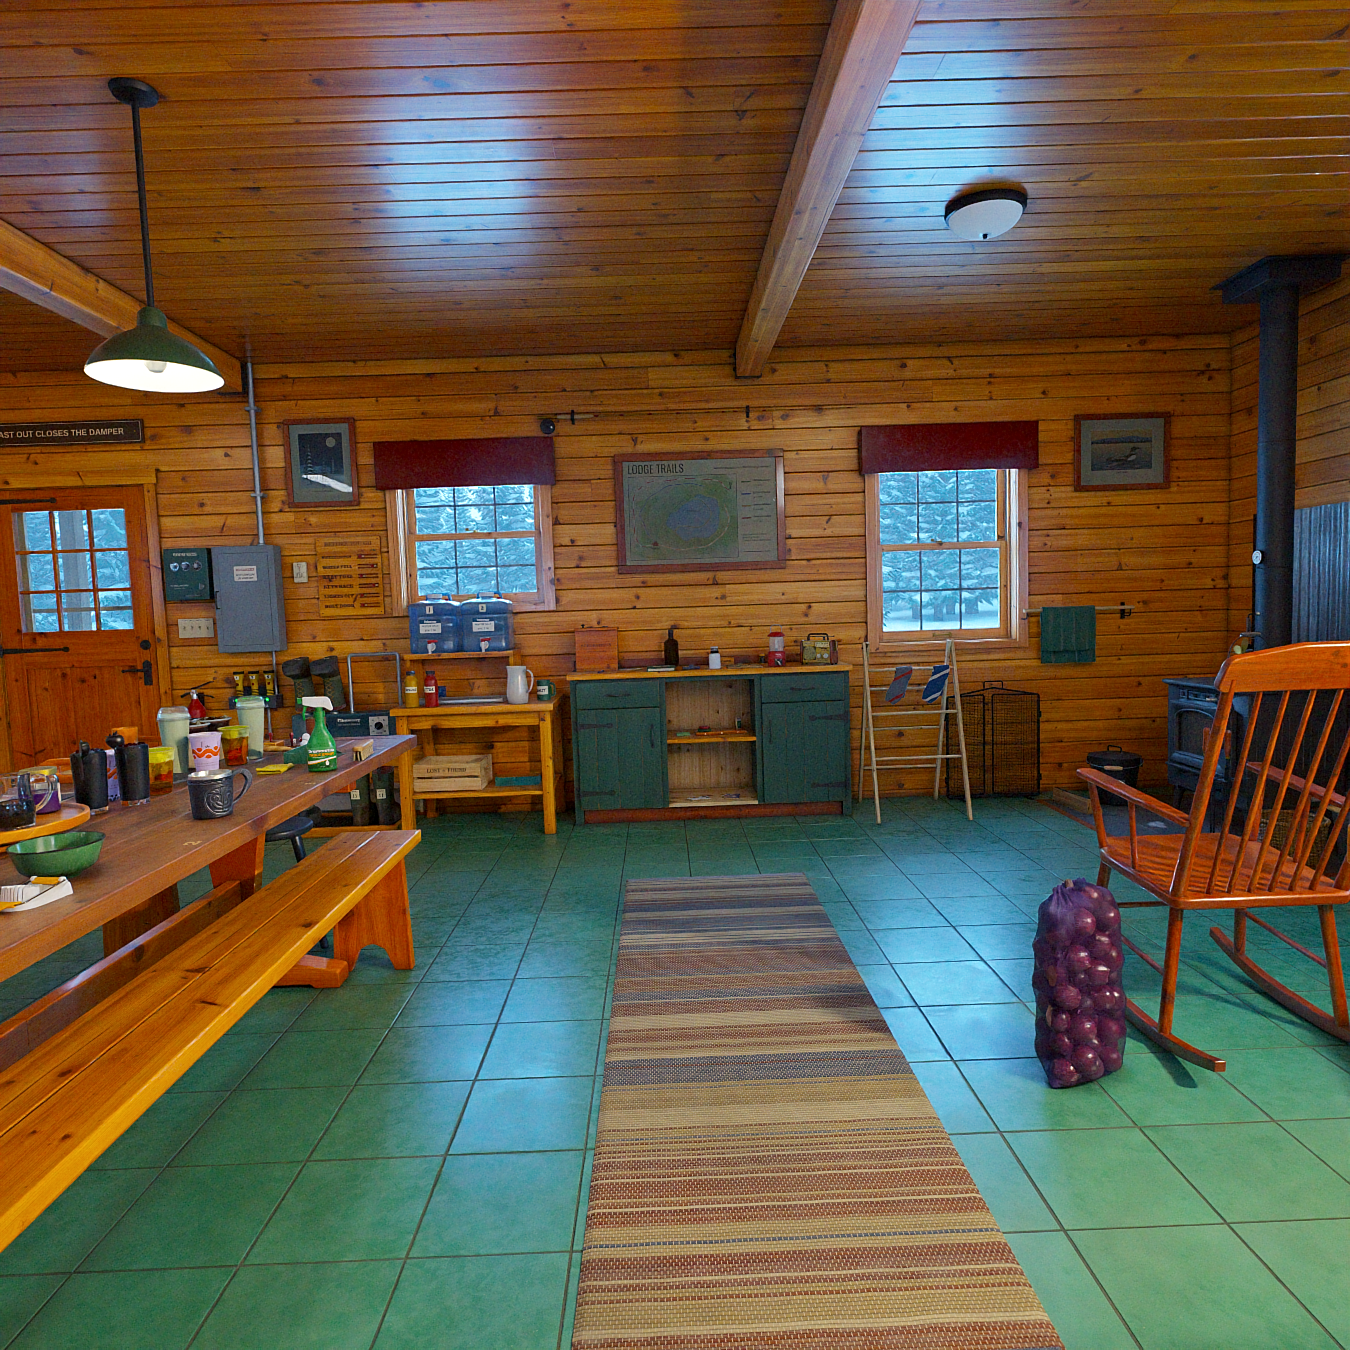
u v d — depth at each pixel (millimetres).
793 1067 2284
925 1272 1574
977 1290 1529
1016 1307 1489
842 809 5126
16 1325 1533
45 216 3207
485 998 2772
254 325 4470
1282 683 2006
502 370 5159
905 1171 1853
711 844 4471
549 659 5310
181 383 2692
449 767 4835
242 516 5219
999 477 5402
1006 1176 1835
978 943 3074
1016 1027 2466
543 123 2711
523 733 5343
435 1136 2047
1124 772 4921
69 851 1557
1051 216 3506
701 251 3730
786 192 3080
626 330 4753
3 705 5266
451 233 3469
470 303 4256
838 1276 1571
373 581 5240
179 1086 2308
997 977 2794
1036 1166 1863
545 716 4744
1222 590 5335
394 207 3232
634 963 2991
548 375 5181
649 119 2709
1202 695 4380
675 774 5363
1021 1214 1721
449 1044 2483
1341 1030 2318
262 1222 1774
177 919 2513
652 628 5305
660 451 5224
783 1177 1848
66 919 1383
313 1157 1983
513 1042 2481
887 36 2069
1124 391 5235
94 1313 1554
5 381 5122
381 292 4071
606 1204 1783
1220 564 5322
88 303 3693
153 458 5186
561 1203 1799
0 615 5244
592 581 5278
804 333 4914
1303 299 4612
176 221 3283
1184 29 2365
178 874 1704
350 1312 1536
